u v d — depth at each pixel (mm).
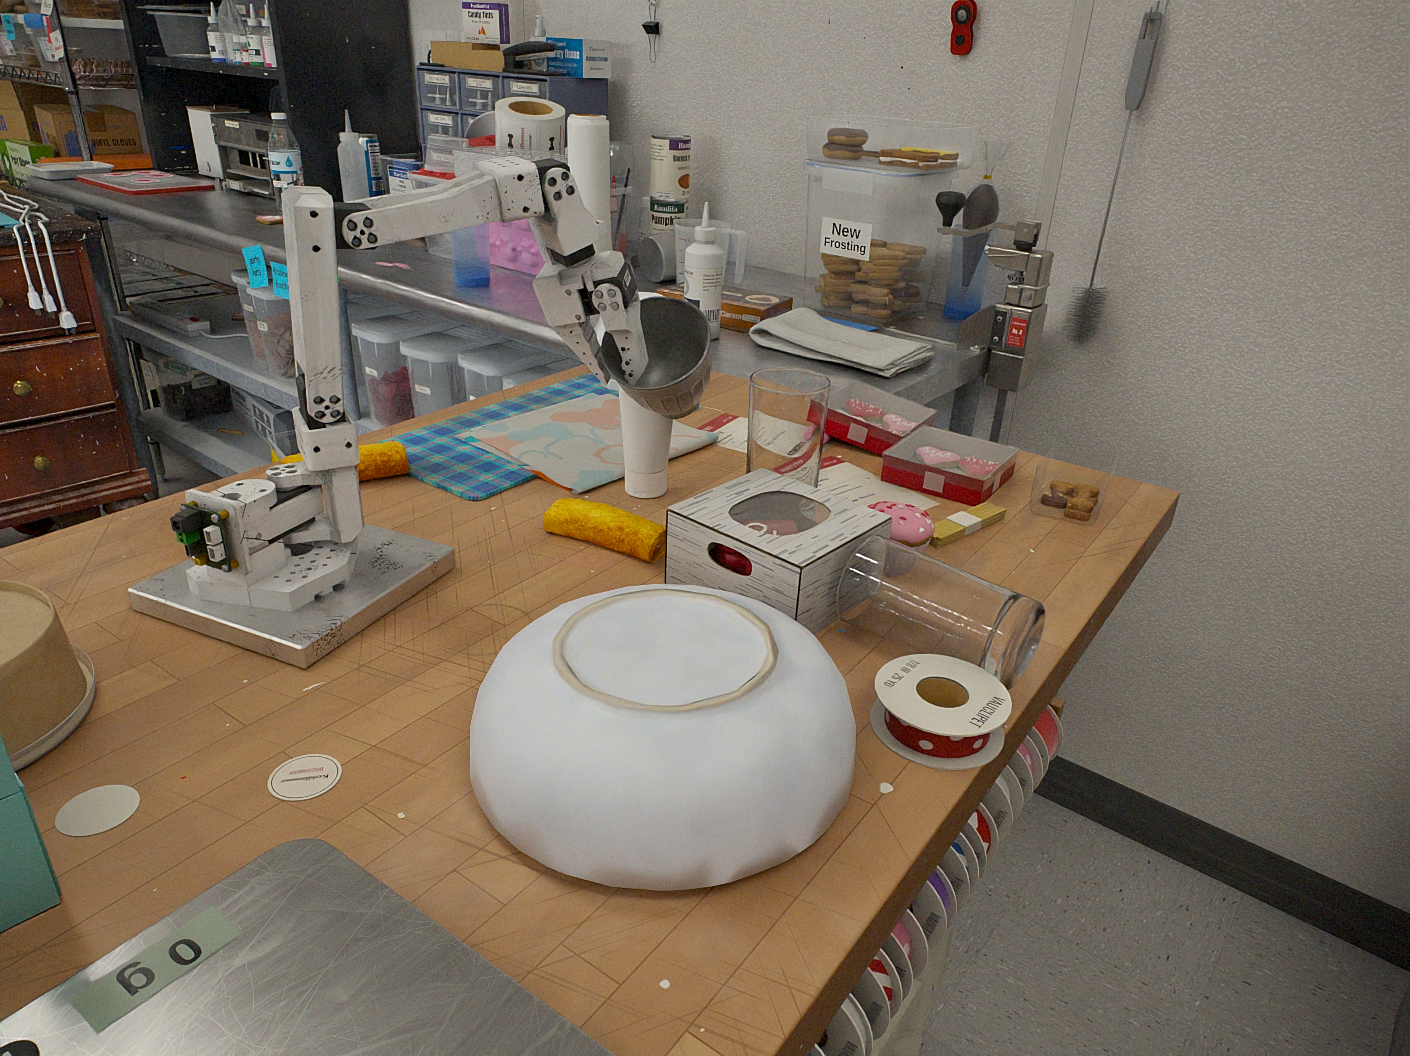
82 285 2173
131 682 603
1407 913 1552
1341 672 1495
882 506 772
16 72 2669
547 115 1733
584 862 462
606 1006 417
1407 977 1565
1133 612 1671
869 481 936
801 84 1732
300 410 681
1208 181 1388
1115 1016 1475
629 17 1914
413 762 549
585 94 1912
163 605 657
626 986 426
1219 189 1383
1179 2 1339
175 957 407
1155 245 1459
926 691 606
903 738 579
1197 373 1481
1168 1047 1433
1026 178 1543
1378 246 1291
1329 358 1368
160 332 2523
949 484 900
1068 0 1423
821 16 1667
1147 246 1466
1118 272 1504
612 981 428
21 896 435
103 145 2936
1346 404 1373
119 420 2314
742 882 482
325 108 2203
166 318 2539
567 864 466
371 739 565
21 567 720
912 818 527
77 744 550
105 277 2590
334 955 412
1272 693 1570
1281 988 1534
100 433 2291
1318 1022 1483
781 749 475
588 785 455
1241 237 1386
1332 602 1470
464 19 2011
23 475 2204
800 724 488
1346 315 1339
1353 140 1271
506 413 1044
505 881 475
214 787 524
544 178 653
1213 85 1346
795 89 1742
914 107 1618
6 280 2068
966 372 1396
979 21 1510
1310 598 1487
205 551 629
